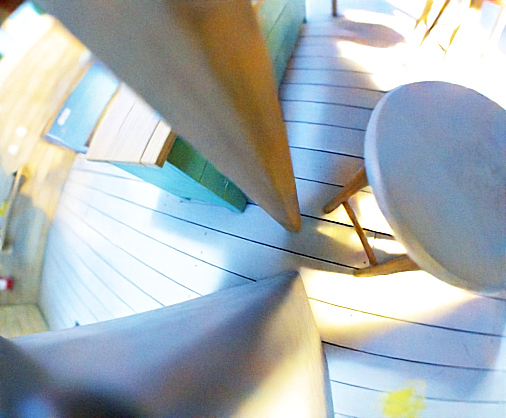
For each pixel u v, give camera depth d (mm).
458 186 131
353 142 627
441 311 403
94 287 879
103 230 953
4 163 824
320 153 657
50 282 1138
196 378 51
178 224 769
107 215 975
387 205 157
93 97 1217
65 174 1414
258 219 667
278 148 165
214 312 153
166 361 54
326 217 598
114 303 796
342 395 428
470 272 111
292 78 792
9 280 906
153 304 717
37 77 849
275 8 474
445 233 128
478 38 502
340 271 544
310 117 706
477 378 280
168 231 778
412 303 445
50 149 1200
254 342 96
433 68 577
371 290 499
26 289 1099
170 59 55
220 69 61
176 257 734
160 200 838
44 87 945
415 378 369
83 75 1052
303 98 741
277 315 158
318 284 555
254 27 71
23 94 800
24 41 586
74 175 1352
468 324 354
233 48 64
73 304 935
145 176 499
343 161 623
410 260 219
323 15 894
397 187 153
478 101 133
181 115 96
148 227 824
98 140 372
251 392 66
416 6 696
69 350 68
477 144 129
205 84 67
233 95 76
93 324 197
